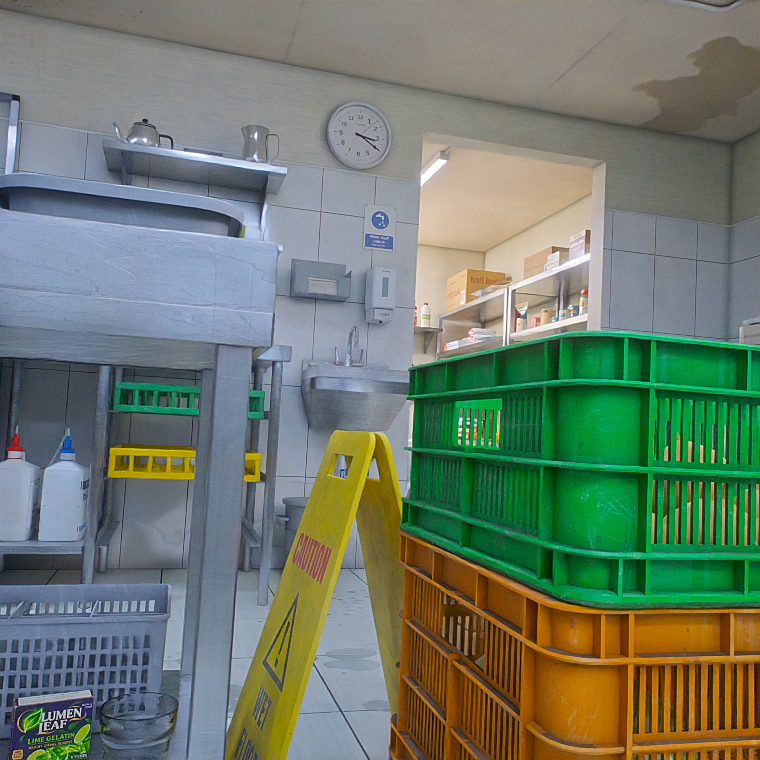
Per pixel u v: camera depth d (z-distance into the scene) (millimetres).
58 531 2455
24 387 2996
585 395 527
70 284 775
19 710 877
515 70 3307
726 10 2764
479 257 7107
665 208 3856
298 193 3339
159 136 3029
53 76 3093
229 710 1605
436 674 740
